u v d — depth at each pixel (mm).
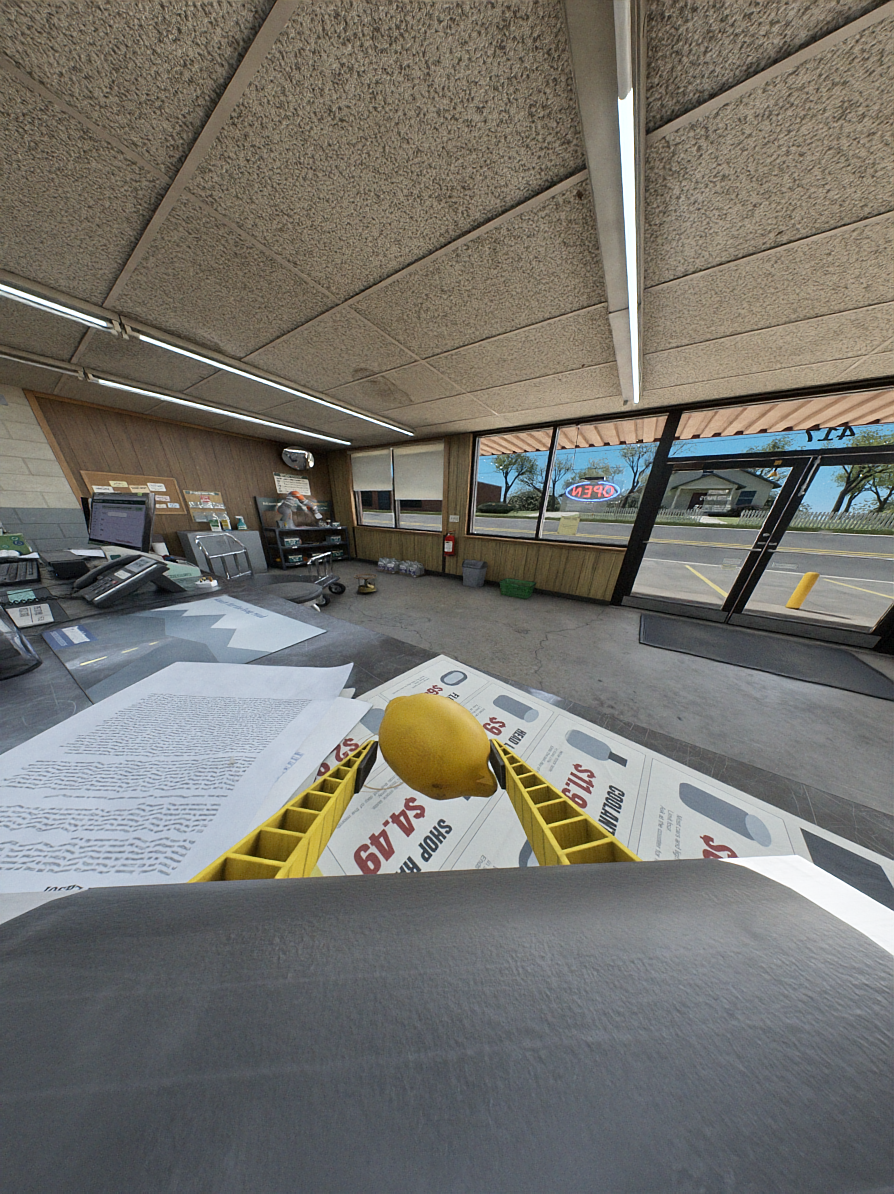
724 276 1146
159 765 296
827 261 1064
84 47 616
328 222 978
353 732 345
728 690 1742
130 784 276
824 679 1892
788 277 1139
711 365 1806
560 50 600
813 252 1030
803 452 2192
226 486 3977
